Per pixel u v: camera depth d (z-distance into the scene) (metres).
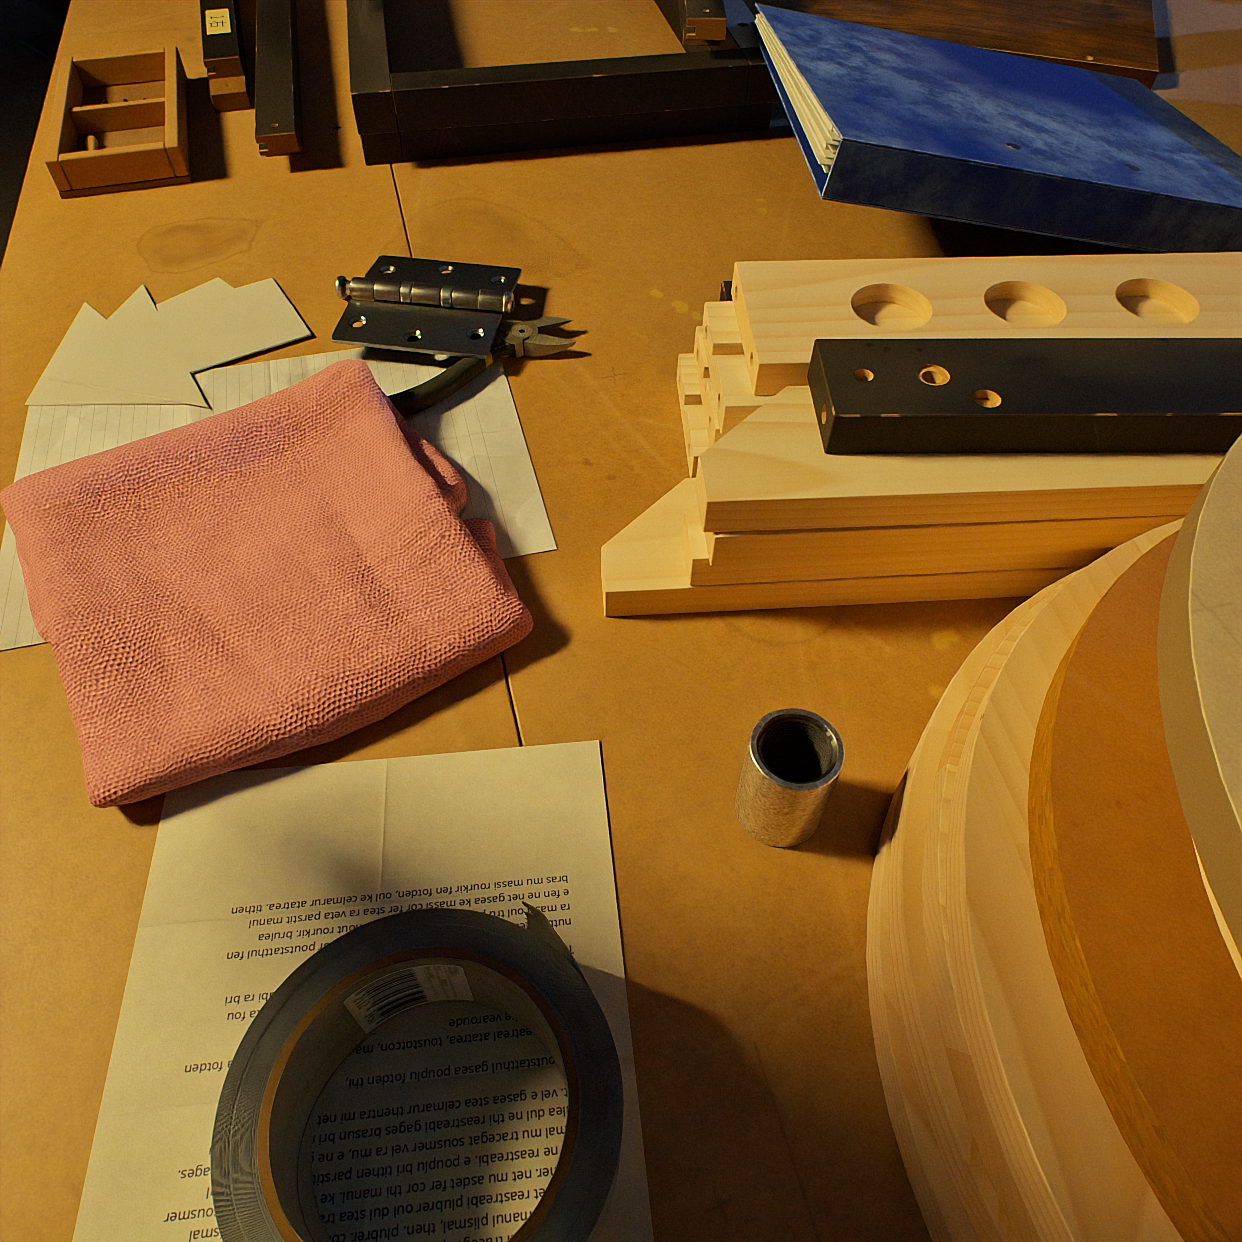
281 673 0.372
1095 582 0.336
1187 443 0.374
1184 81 0.762
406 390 0.492
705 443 0.460
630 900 0.336
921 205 0.534
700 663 0.400
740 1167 0.285
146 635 0.383
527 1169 0.283
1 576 0.426
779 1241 0.273
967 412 0.362
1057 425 0.366
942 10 0.811
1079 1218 0.216
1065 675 0.289
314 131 0.696
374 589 0.400
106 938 0.326
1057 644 0.318
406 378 0.516
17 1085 0.297
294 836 0.349
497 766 0.368
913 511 0.370
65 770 0.366
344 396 0.468
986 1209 0.249
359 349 0.532
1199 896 0.245
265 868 0.341
